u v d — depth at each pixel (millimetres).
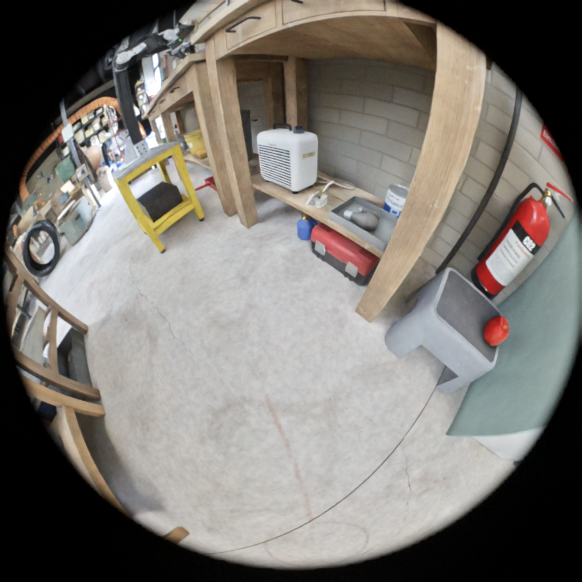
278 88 599
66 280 757
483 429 189
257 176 772
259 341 571
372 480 283
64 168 695
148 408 403
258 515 213
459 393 397
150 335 568
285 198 643
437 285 420
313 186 694
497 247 348
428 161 196
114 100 1477
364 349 542
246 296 668
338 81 466
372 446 358
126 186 491
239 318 618
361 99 479
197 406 437
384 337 559
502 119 145
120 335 554
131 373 468
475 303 368
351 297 653
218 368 516
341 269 692
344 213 543
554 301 136
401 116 431
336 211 571
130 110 355
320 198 587
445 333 345
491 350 282
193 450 344
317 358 535
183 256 799
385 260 391
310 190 674
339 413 432
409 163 544
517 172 212
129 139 451
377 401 441
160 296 672
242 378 500
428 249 705
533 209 174
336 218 539
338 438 386
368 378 487
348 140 664
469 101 82
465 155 144
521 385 155
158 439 341
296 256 771
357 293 662
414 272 708
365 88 429
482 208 382
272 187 698
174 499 192
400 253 348
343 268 678
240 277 717
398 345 490
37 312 206
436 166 191
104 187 1724
